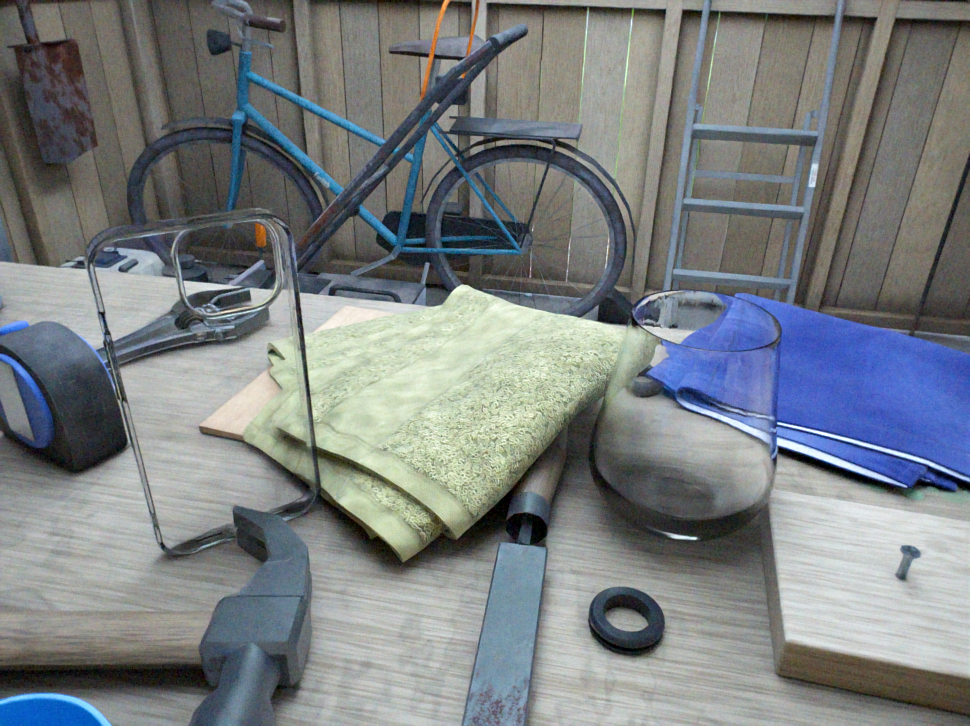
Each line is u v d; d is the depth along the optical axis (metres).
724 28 2.324
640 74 2.433
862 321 2.637
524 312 0.448
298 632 0.270
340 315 0.548
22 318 0.542
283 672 0.266
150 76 2.685
